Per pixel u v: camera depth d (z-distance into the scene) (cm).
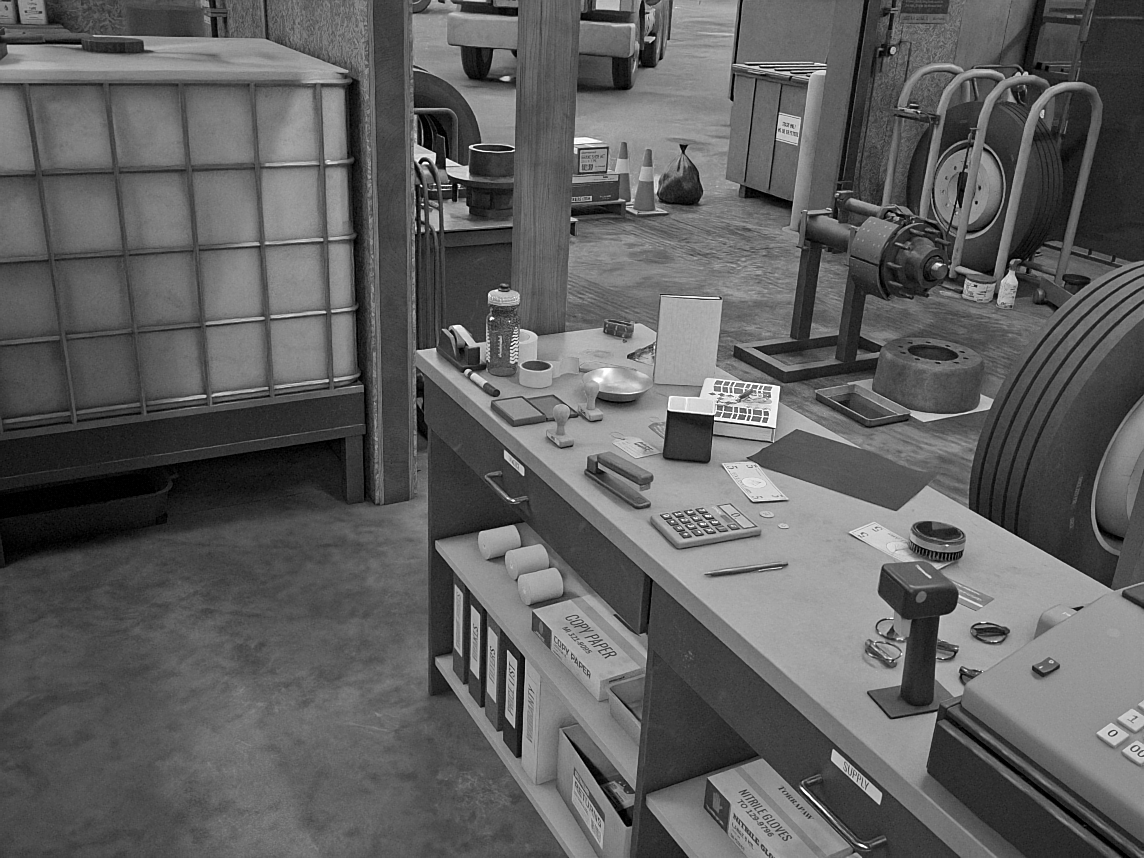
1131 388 292.9
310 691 293.7
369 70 333.1
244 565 349.7
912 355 504.4
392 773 266.7
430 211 407.7
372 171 344.8
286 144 334.7
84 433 337.2
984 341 595.3
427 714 287.3
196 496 390.1
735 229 807.1
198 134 322.2
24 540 349.9
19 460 331.4
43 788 257.1
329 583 342.5
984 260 695.3
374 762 269.9
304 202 343.7
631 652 228.1
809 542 182.1
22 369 323.4
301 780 263.1
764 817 184.6
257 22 431.0
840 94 729.5
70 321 324.6
